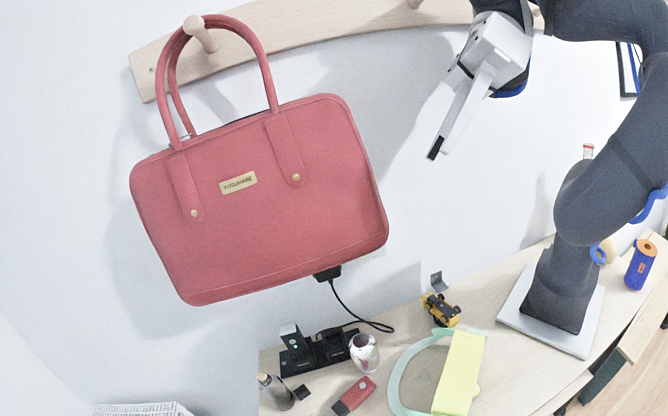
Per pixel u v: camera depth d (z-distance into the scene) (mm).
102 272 381
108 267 380
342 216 289
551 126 448
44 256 331
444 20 309
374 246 322
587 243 217
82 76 241
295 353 435
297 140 255
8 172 238
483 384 330
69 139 274
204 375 548
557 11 170
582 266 300
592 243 213
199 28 203
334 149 267
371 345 372
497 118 416
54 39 186
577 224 215
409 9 296
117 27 229
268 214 266
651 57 94
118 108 284
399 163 417
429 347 422
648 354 617
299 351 435
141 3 224
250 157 250
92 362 469
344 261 320
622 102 467
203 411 624
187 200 249
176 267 280
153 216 254
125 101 283
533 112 425
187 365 523
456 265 549
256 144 248
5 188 245
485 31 201
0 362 235
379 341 464
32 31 149
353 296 521
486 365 356
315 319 528
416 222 475
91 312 409
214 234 265
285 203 267
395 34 326
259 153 250
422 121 394
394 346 445
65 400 451
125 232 364
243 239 271
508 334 389
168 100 302
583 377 489
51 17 160
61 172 289
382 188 431
